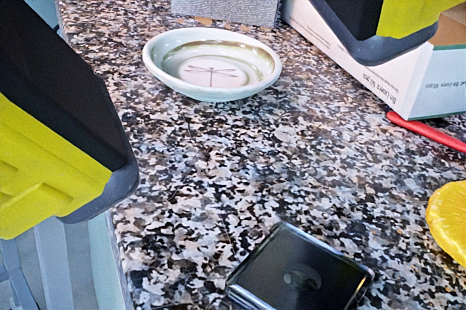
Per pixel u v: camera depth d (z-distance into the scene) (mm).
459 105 342
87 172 61
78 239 1332
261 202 257
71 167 59
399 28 66
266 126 317
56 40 64
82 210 67
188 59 360
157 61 339
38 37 58
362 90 375
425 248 245
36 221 63
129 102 319
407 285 224
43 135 53
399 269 231
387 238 247
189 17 449
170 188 256
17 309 1041
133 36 401
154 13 446
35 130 52
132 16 434
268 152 294
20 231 63
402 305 214
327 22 73
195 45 370
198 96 310
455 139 320
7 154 52
